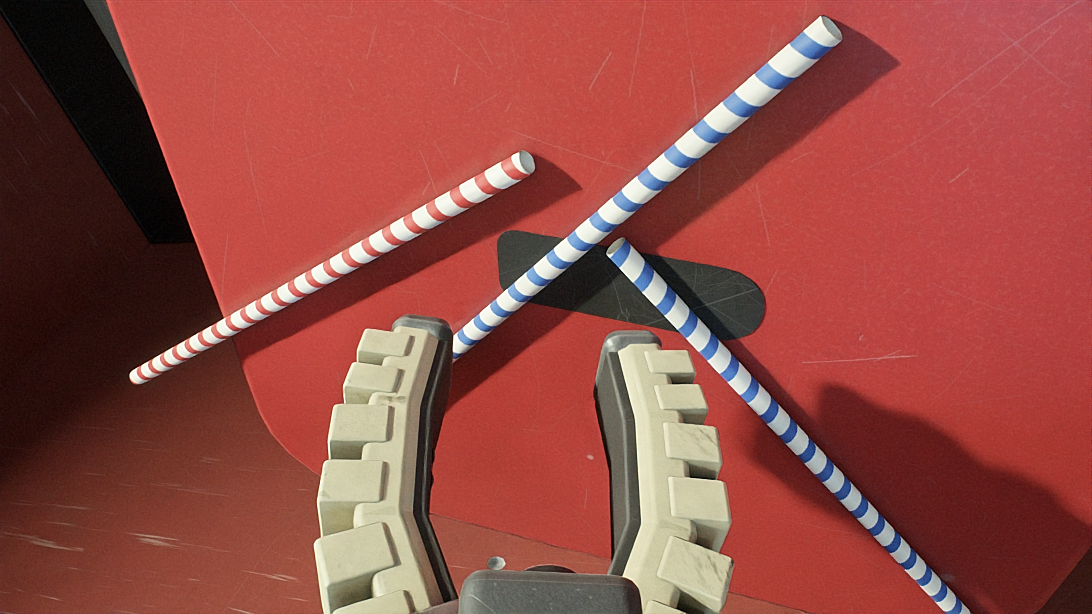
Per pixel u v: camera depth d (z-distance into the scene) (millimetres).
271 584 636
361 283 245
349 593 142
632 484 163
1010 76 155
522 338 240
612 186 197
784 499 254
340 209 227
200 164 232
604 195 199
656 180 185
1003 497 226
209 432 795
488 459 285
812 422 229
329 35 192
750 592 292
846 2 154
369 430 163
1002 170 167
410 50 188
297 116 210
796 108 171
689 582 146
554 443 269
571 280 220
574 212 205
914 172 172
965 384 205
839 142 173
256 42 199
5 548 738
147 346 940
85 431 844
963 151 166
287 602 619
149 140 1126
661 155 183
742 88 167
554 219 208
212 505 718
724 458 249
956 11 150
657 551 150
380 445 161
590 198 201
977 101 159
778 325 210
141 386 882
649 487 161
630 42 172
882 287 193
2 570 718
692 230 198
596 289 219
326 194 225
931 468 227
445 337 188
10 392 934
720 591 145
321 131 211
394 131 205
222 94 213
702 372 228
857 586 272
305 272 249
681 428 172
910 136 168
